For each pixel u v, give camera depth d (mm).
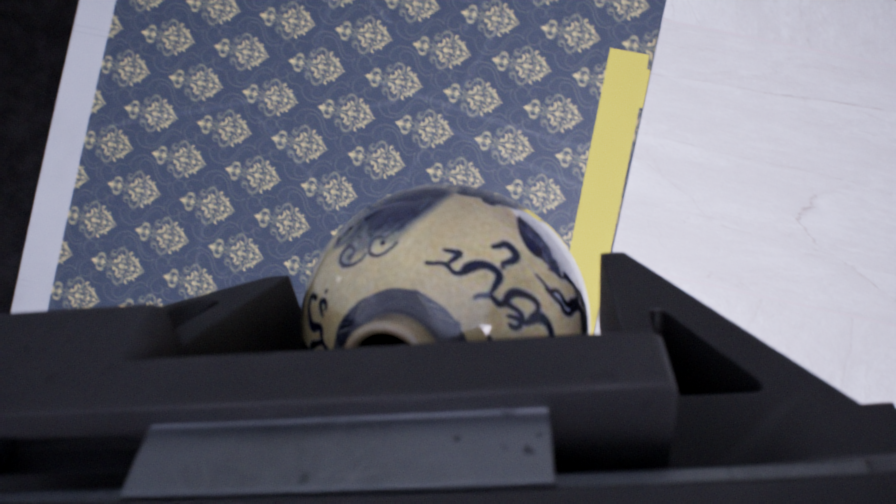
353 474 60
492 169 470
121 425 68
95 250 492
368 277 107
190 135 488
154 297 488
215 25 488
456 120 473
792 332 449
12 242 1394
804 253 450
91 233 492
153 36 491
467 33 473
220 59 487
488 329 103
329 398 65
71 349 75
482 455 60
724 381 98
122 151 492
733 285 453
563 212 466
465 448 61
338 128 479
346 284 109
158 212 489
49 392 70
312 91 481
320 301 113
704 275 455
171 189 488
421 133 475
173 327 81
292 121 482
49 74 1395
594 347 66
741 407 88
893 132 447
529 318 105
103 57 494
